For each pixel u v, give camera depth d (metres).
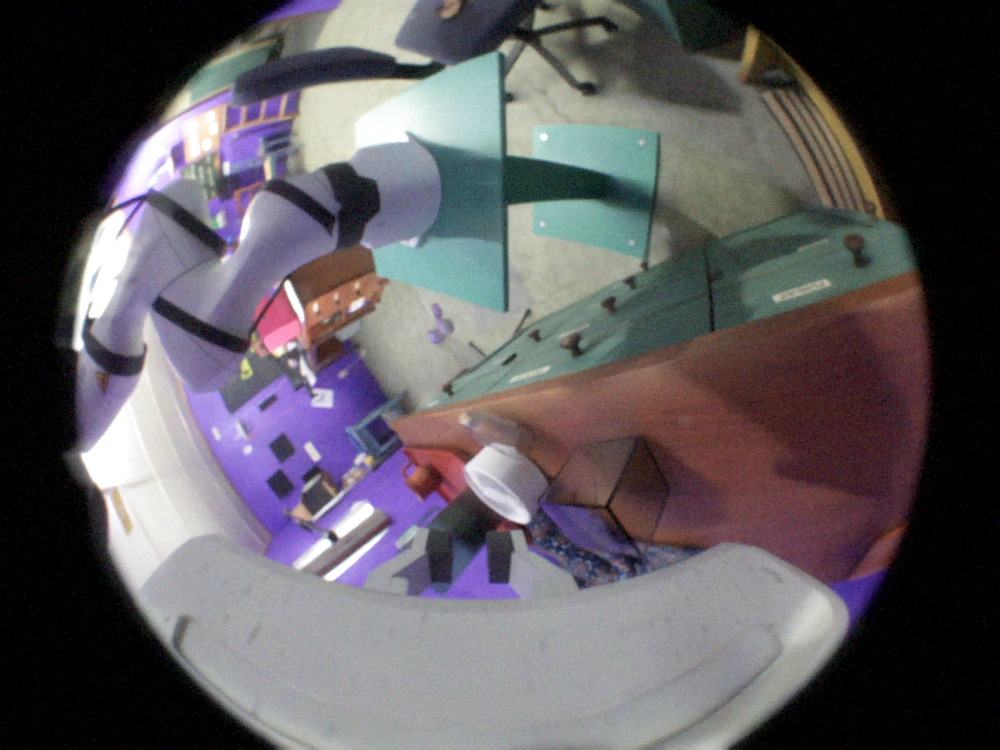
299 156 1.766
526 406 0.291
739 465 0.154
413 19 0.202
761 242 0.305
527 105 0.643
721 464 0.167
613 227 0.775
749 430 0.138
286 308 1.325
